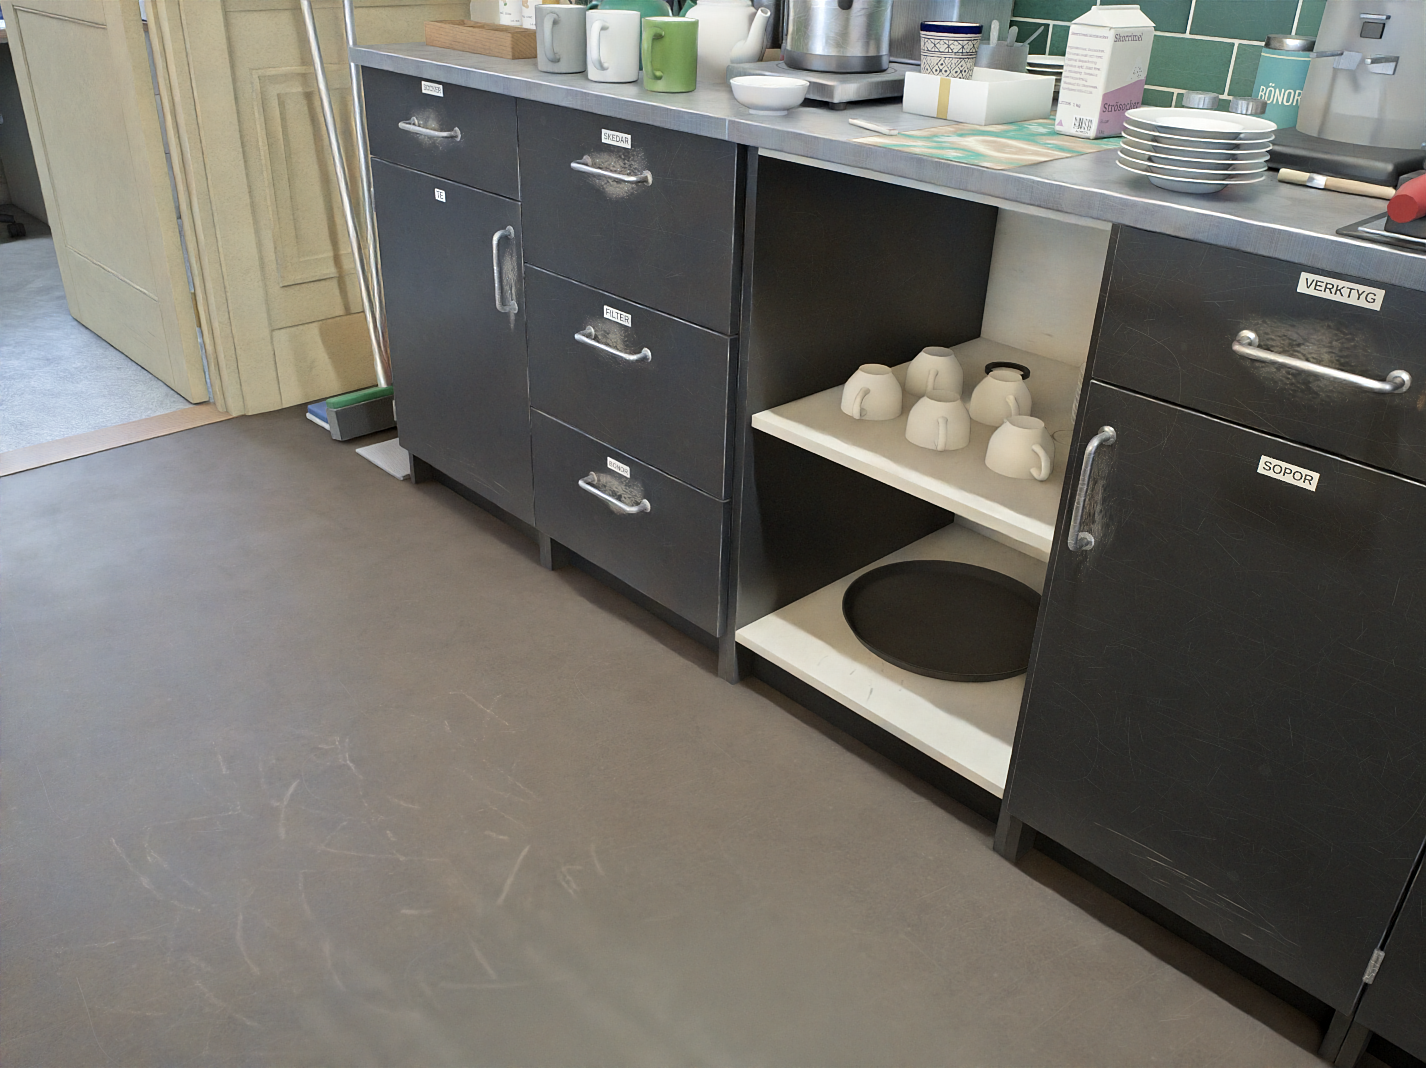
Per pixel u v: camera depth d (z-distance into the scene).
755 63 1.690
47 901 1.469
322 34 2.665
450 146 2.015
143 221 2.778
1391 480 1.058
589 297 1.857
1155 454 1.223
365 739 1.779
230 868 1.532
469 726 1.815
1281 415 1.114
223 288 2.729
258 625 2.048
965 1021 1.354
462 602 2.137
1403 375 1.021
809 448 1.646
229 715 1.819
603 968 1.407
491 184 1.959
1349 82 1.272
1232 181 1.114
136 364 3.167
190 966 1.388
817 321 1.740
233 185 2.642
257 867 1.535
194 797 1.651
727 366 1.670
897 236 1.799
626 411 1.878
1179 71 1.688
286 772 1.705
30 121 3.202
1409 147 1.271
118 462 2.617
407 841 1.588
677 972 1.405
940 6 1.667
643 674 1.953
